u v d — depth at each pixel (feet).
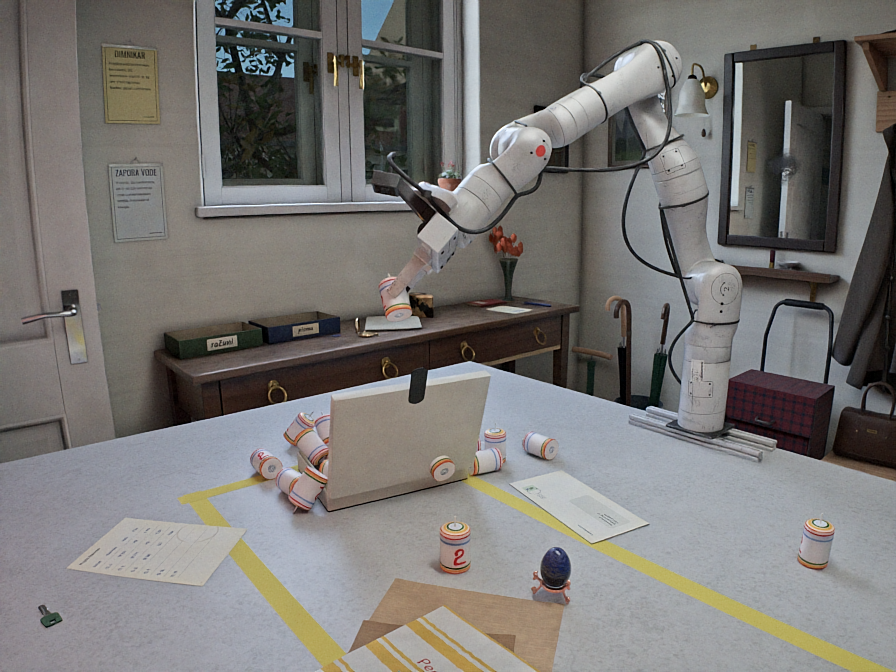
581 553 2.656
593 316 9.507
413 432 3.012
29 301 4.261
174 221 5.483
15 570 2.426
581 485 3.307
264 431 4.173
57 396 4.478
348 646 2.079
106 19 4.746
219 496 3.209
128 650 1.999
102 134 4.928
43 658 1.912
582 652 2.031
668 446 3.827
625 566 2.542
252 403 5.132
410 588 2.418
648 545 2.698
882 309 5.846
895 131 5.660
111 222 5.116
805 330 7.038
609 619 2.201
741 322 7.668
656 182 3.599
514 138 2.988
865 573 2.354
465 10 7.536
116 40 4.839
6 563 2.472
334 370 5.619
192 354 5.250
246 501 3.159
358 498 3.120
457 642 2.085
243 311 6.088
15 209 4.085
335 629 2.169
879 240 5.713
